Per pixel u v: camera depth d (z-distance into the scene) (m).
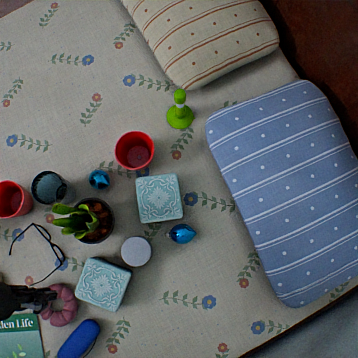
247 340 0.845
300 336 0.909
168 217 0.837
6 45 1.018
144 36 0.946
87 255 0.882
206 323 0.851
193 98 0.973
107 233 0.810
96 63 0.992
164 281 0.874
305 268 0.775
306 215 0.783
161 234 0.898
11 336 0.830
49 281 0.868
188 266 0.882
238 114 0.859
